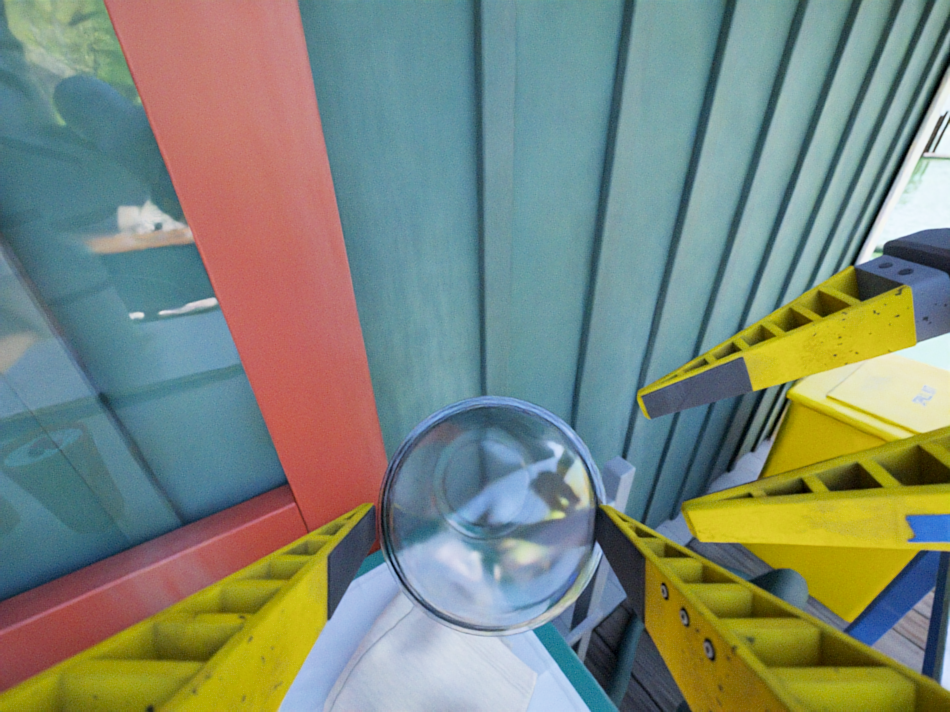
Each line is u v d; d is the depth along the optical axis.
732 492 0.120
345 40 0.371
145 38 0.251
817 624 0.079
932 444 0.101
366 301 0.495
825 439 1.222
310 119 0.320
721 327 1.165
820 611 1.386
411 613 0.409
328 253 0.372
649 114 0.634
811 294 0.176
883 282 0.160
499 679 0.367
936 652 0.412
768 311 1.337
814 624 0.079
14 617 0.360
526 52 0.475
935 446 0.100
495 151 0.488
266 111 0.302
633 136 0.609
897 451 0.105
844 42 0.858
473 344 0.630
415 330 0.556
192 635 0.079
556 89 0.520
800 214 1.145
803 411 1.250
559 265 0.665
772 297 1.302
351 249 0.457
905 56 1.095
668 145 0.692
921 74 1.226
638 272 0.804
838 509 0.104
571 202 0.620
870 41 0.948
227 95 0.285
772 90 0.801
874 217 1.581
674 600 0.094
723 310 1.122
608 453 1.090
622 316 0.839
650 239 0.779
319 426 0.447
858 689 0.064
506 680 0.367
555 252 0.646
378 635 0.384
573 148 0.577
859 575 1.265
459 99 0.454
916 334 0.155
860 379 1.285
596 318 0.757
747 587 0.094
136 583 0.402
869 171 1.324
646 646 1.297
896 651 1.269
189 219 0.303
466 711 0.342
